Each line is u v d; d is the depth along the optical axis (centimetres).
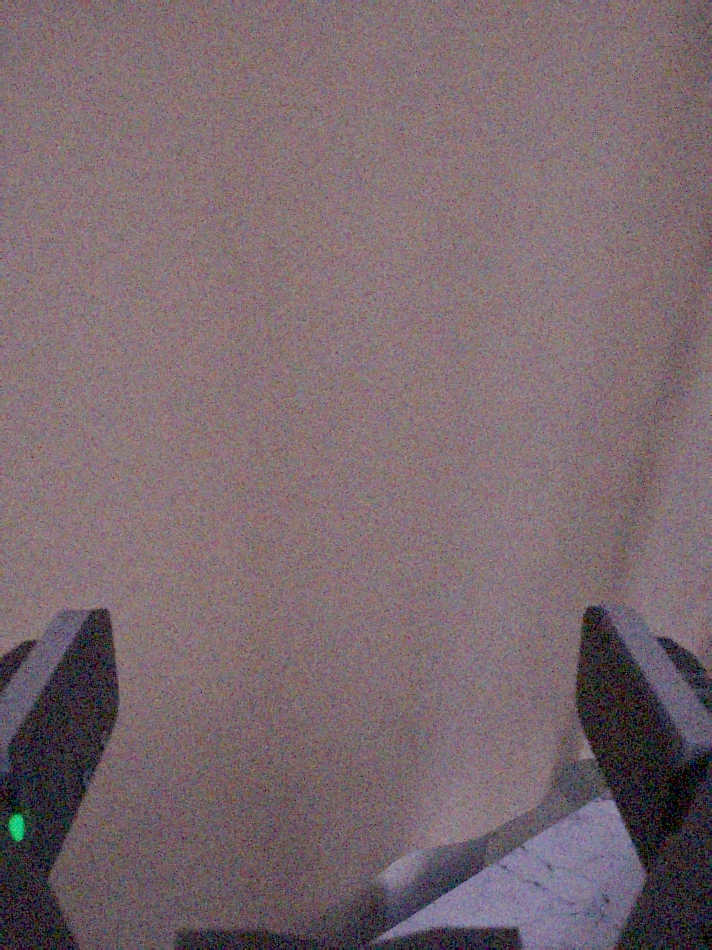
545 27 24.5
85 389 21.2
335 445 29.2
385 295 26.8
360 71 22.2
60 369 20.5
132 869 33.8
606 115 26.8
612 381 34.6
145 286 20.6
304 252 24.0
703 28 26.8
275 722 35.1
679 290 34.5
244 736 33.5
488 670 43.4
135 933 36.7
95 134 18.1
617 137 27.4
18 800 9.9
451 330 29.3
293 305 24.7
